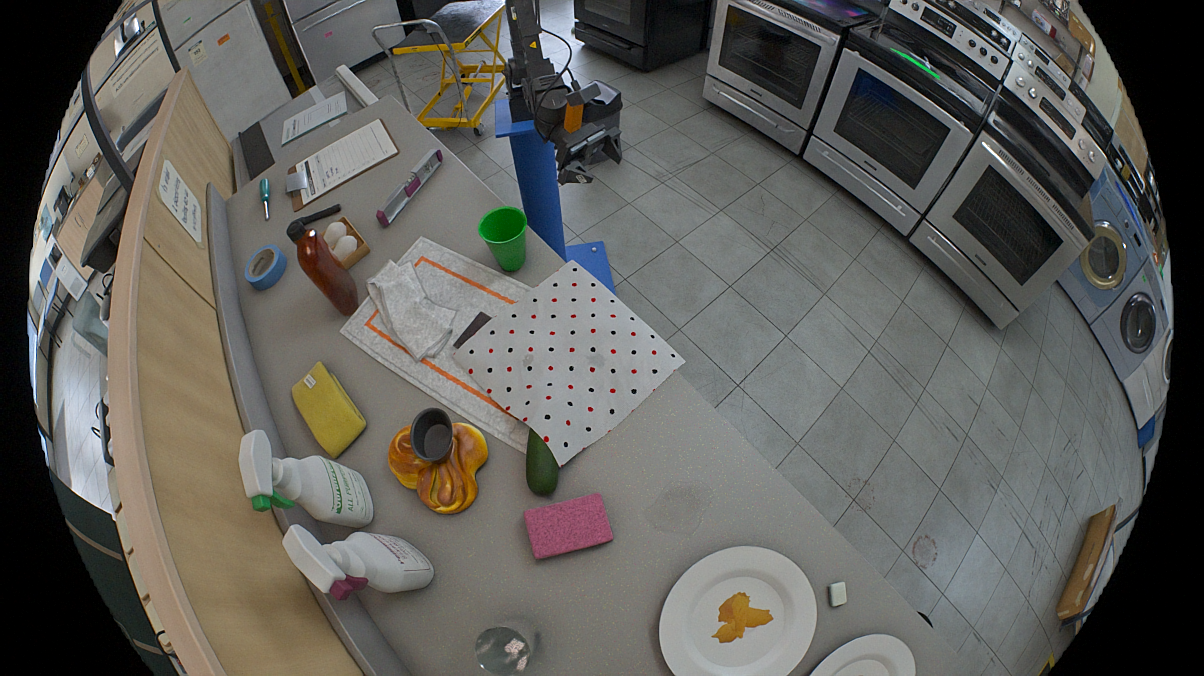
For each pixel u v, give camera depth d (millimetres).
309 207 902
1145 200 1449
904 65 1407
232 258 833
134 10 378
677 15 2518
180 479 314
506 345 699
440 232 841
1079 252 1050
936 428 1497
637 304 1824
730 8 1933
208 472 381
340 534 545
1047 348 1658
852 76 1674
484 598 512
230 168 1215
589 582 527
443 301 755
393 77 2942
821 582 509
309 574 298
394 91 2813
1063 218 1075
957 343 1701
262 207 918
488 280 776
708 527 563
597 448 626
